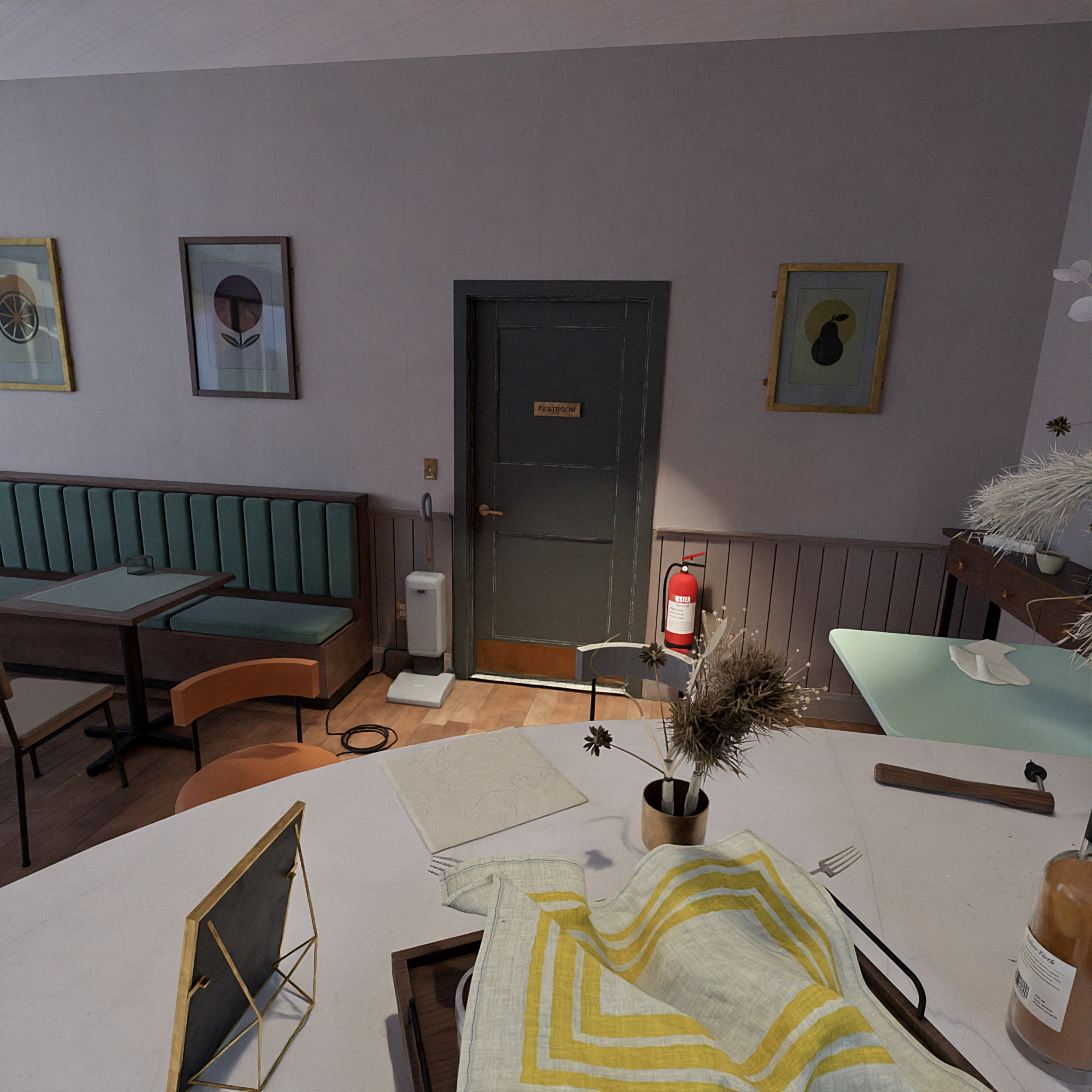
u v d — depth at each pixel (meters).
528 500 3.661
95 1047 0.638
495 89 3.161
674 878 0.686
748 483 3.359
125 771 2.913
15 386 3.955
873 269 3.024
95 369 3.867
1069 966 0.609
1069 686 1.648
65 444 4.015
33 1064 0.621
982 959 0.765
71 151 3.599
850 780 1.105
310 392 3.665
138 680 3.052
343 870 0.874
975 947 0.781
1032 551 2.747
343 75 3.267
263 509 3.650
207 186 3.510
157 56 3.256
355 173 3.361
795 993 0.545
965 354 3.060
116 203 3.620
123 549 3.868
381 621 3.903
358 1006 0.687
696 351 3.263
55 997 0.687
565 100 3.118
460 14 2.799
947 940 0.790
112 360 3.835
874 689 1.601
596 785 1.072
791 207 3.052
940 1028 0.681
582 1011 0.517
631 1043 0.501
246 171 3.456
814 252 3.076
